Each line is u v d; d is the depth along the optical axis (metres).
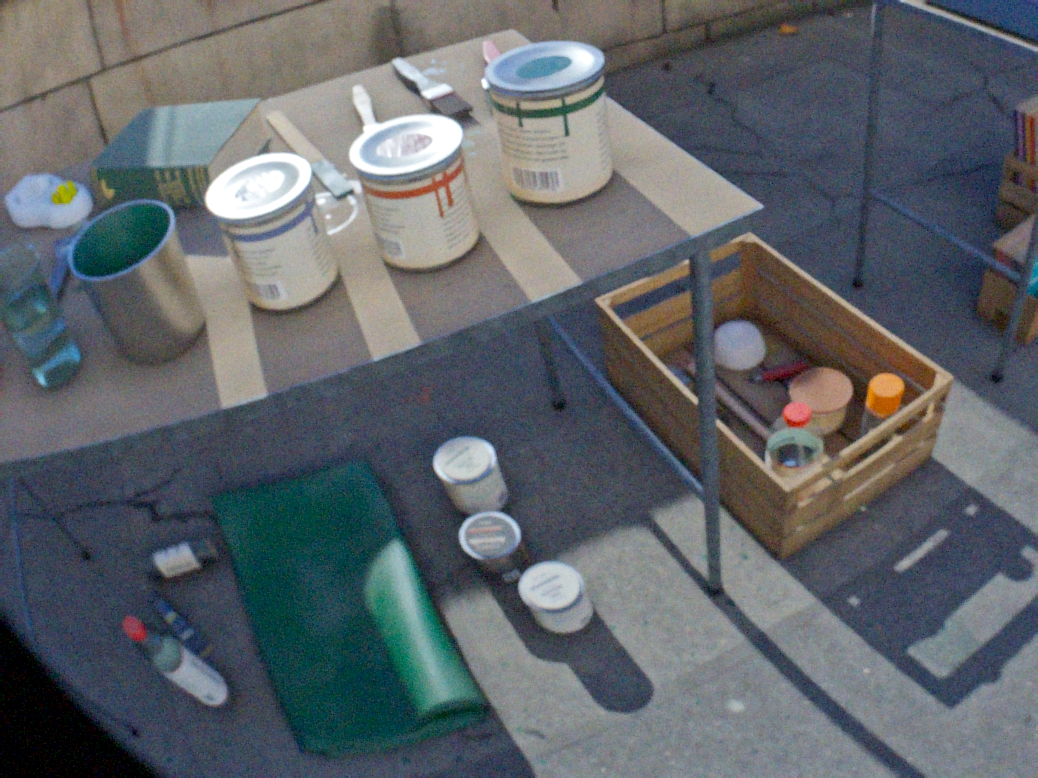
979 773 0.622
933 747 0.693
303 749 0.608
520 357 1.564
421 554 1.071
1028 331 1.487
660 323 1.524
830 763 0.698
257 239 0.534
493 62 0.730
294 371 0.506
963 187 2.098
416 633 0.847
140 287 0.459
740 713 0.804
